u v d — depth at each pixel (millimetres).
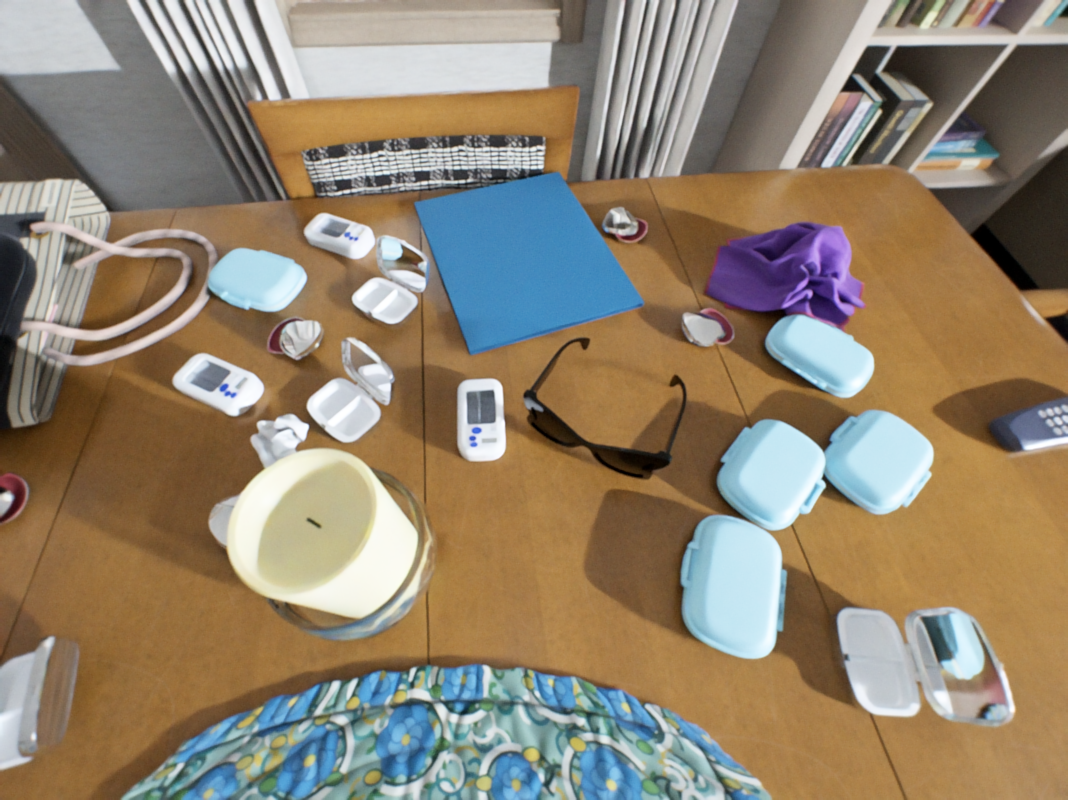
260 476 303
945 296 627
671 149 1394
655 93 1271
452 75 1262
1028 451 509
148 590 422
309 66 1215
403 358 559
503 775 355
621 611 420
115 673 389
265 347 565
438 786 350
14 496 457
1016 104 1288
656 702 385
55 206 596
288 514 313
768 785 358
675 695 387
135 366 548
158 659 395
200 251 648
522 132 711
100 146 1347
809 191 739
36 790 349
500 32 1169
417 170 726
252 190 1345
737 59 1284
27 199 595
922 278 644
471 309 589
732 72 1313
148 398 526
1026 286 1665
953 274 649
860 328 595
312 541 307
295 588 269
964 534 461
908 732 376
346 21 1128
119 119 1288
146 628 406
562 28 1179
